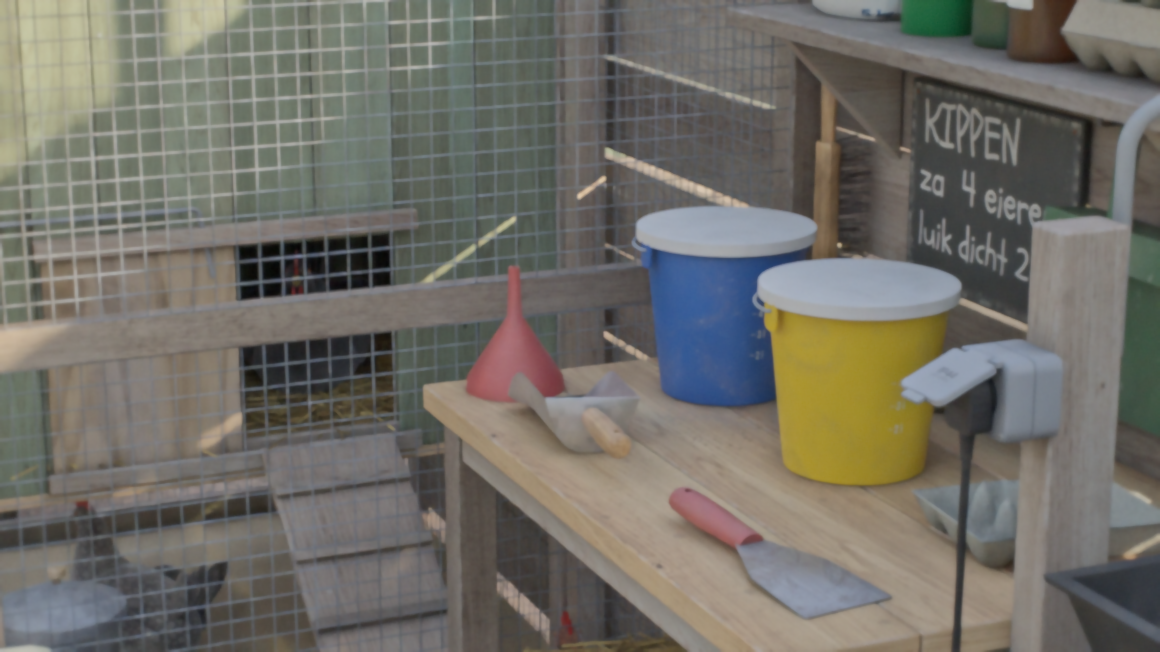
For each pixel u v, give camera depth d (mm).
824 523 2169
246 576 4225
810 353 2244
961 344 2630
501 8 3446
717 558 2074
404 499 3430
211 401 3395
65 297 3265
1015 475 2311
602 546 2164
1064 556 1882
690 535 2134
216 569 3747
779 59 2809
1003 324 2542
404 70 3407
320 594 3278
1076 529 1881
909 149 2699
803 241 2513
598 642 2684
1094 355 1844
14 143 3195
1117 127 2307
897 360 2231
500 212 3529
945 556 2080
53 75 3194
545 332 3612
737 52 3098
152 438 3371
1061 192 2390
